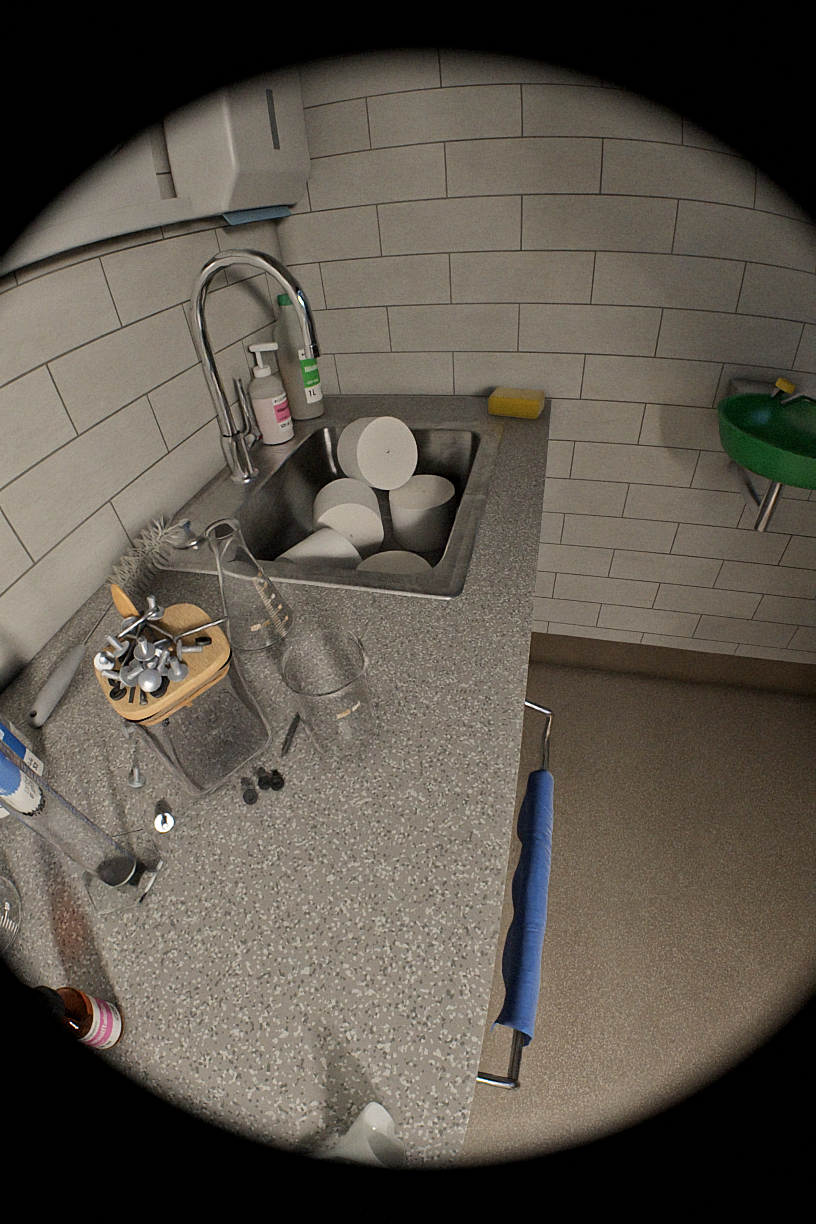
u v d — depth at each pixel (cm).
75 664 52.6
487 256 92.0
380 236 93.7
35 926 33.0
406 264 96.4
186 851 38.1
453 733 44.9
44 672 54.3
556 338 99.5
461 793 40.5
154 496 75.1
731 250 79.7
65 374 56.0
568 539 132.2
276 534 89.9
